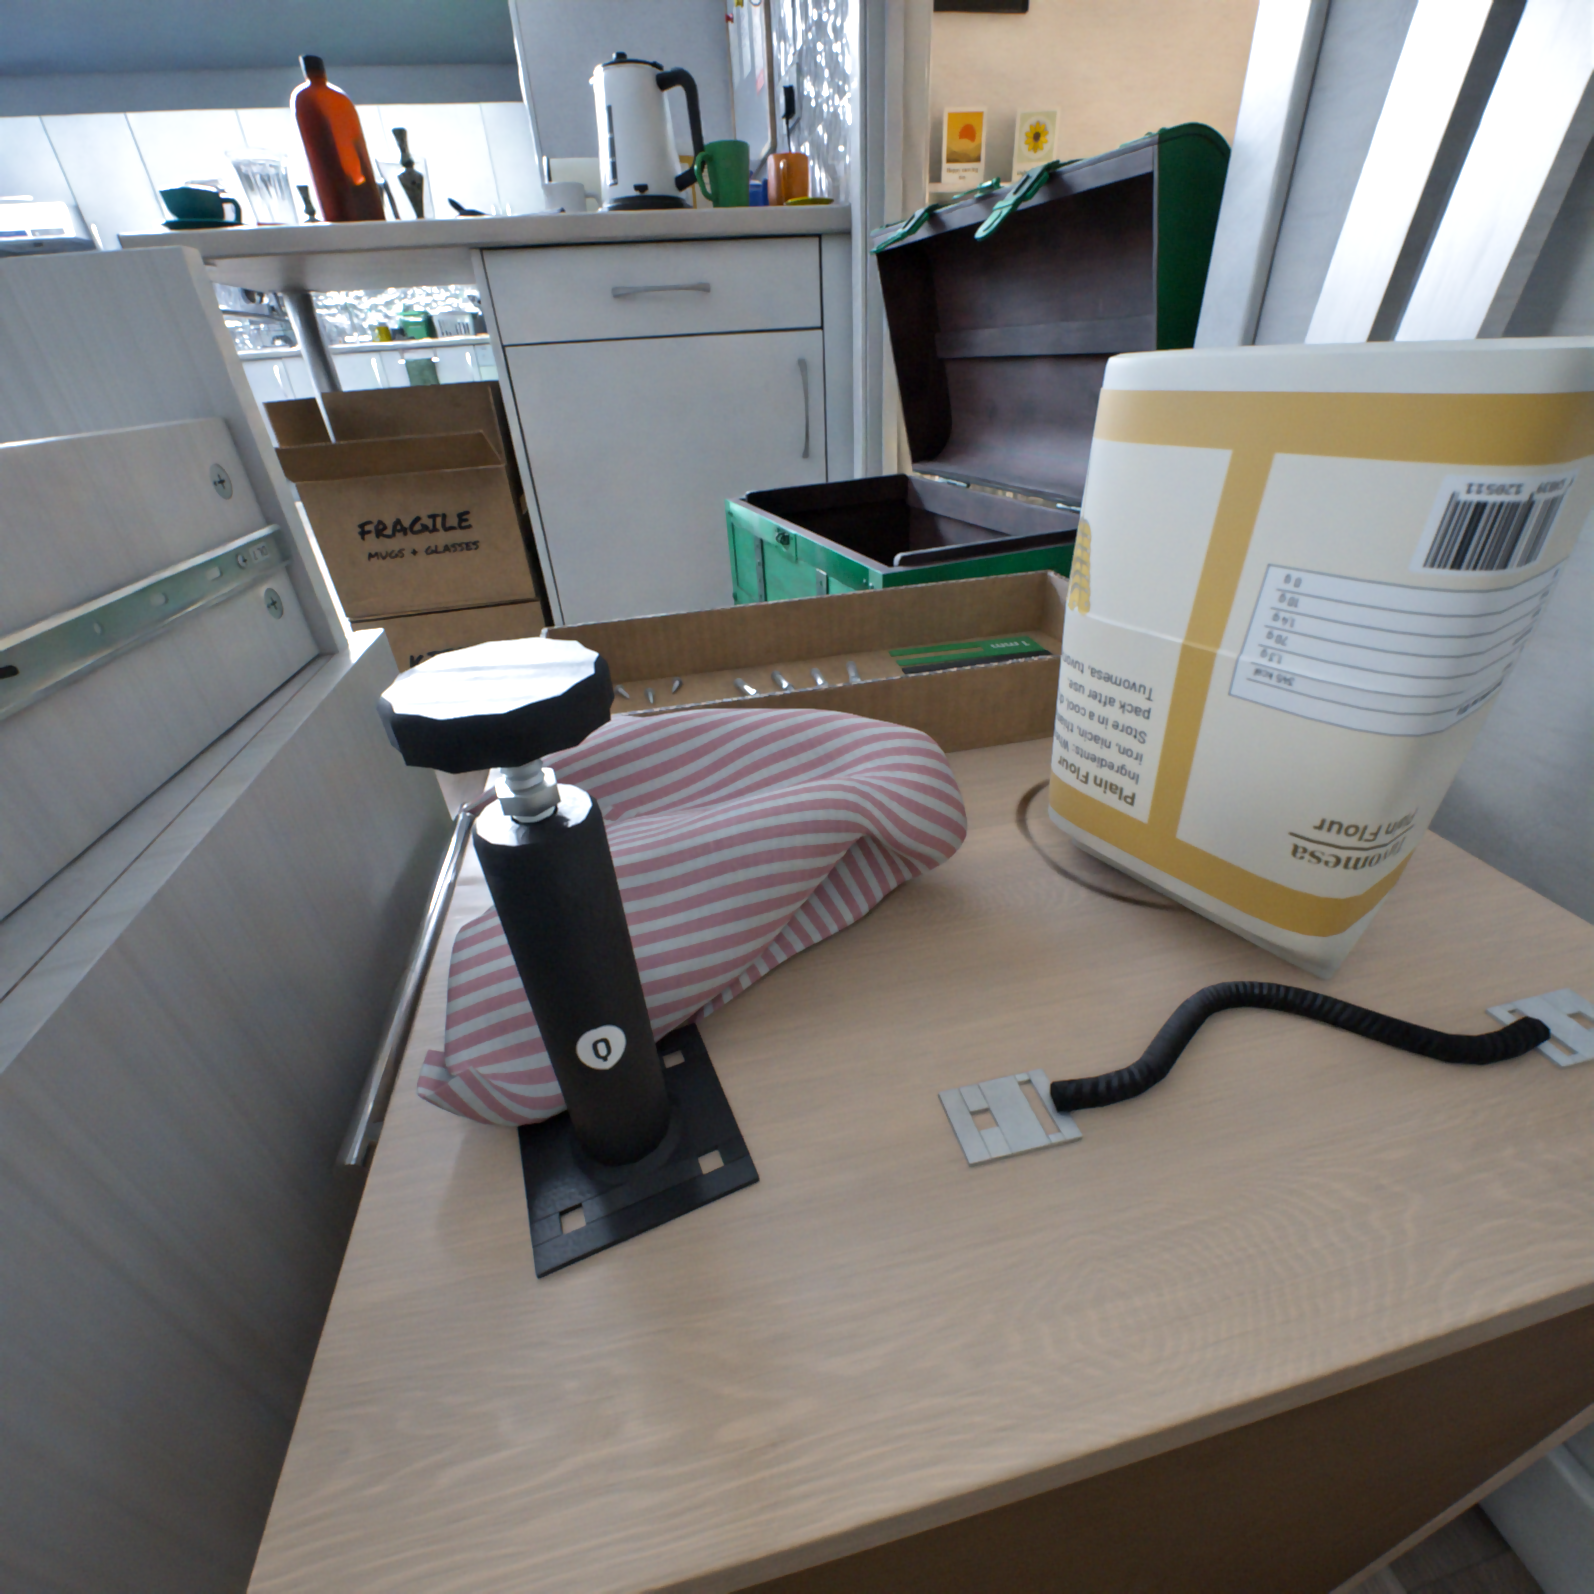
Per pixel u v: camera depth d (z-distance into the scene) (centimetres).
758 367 139.8
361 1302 16.4
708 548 155.2
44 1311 15.8
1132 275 66.9
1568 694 37.4
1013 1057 21.2
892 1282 16.3
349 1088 30.5
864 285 128.6
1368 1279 15.7
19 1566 14.2
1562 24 30.5
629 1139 18.0
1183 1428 14.1
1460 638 15.4
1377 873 19.5
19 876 20.9
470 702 11.5
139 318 30.7
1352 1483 22.2
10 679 21.2
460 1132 20.1
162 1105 20.2
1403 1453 21.5
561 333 130.4
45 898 21.2
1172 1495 17.4
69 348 30.9
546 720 11.5
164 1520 17.8
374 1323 16.0
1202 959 24.1
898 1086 20.6
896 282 91.9
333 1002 30.4
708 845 22.2
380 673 41.1
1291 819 19.1
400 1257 17.3
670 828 23.4
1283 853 19.7
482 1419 14.5
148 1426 17.9
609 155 125.8
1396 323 42.8
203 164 424.1
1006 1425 13.9
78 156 410.9
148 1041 20.1
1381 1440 19.7
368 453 127.0
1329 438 15.5
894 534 107.2
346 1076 30.4
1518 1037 19.9
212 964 23.2
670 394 139.0
